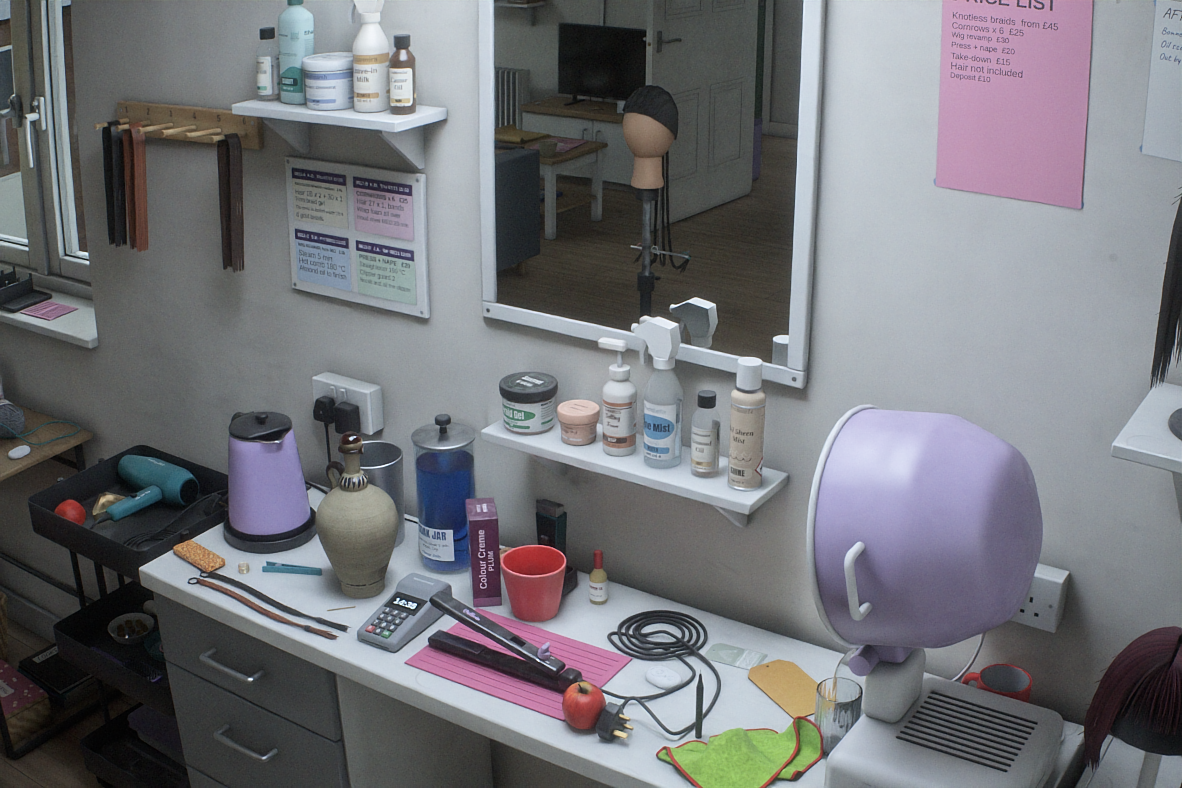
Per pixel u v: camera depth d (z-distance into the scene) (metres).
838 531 1.746
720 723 2.116
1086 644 2.085
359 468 2.347
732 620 2.386
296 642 2.290
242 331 2.792
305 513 2.586
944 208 1.958
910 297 2.035
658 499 2.399
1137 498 1.962
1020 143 1.865
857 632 1.809
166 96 2.678
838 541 1.746
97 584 3.440
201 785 2.676
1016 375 1.993
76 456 3.187
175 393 2.980
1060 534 2.045
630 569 2.486
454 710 2.142
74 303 3.289
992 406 2.030
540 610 2.348
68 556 3.474
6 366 3.333
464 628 2.328
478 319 2.459
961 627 1.759
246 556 2.529
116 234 2.773
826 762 1.885
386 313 2.566
